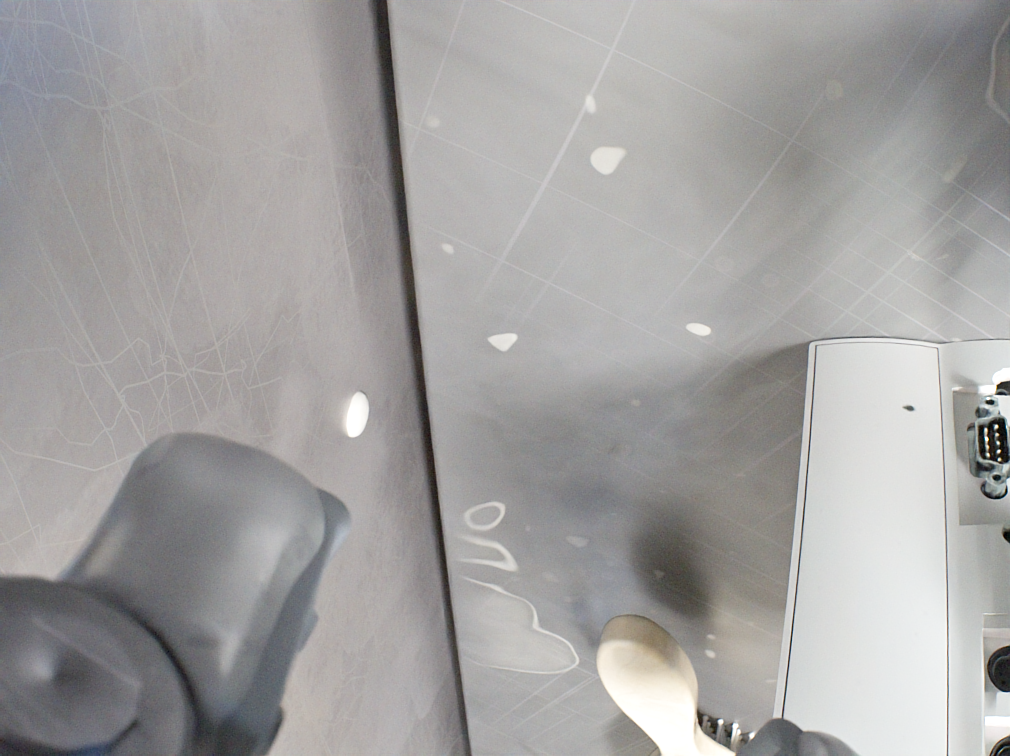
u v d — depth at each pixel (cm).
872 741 18.4
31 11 12.8
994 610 19.8
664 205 25.3
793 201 24.1
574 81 23.3
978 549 21.0
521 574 39.9
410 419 36.2
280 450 24.9
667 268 26.7
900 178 22.8
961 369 25.0
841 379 25.7
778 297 26.4
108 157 15.4
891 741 18.3
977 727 18.1
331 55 23.4
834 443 24.2
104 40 14.6
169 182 17.5
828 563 21.8
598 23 22.0
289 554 5.2
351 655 33.8
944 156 22.0
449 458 35.4
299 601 5.0
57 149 14.1
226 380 21.2
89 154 14.9
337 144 24.9
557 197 26.0
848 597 21.0
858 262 24.9
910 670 19.4
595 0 21.6
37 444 14.9
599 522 36.0
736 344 28.1
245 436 22.7
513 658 45.7
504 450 34.3
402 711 42.7
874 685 19.3
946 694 18.9
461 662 47.5
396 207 30.4
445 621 48.5
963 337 25.7
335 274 26.5
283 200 22.4
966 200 22.7
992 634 19.8
